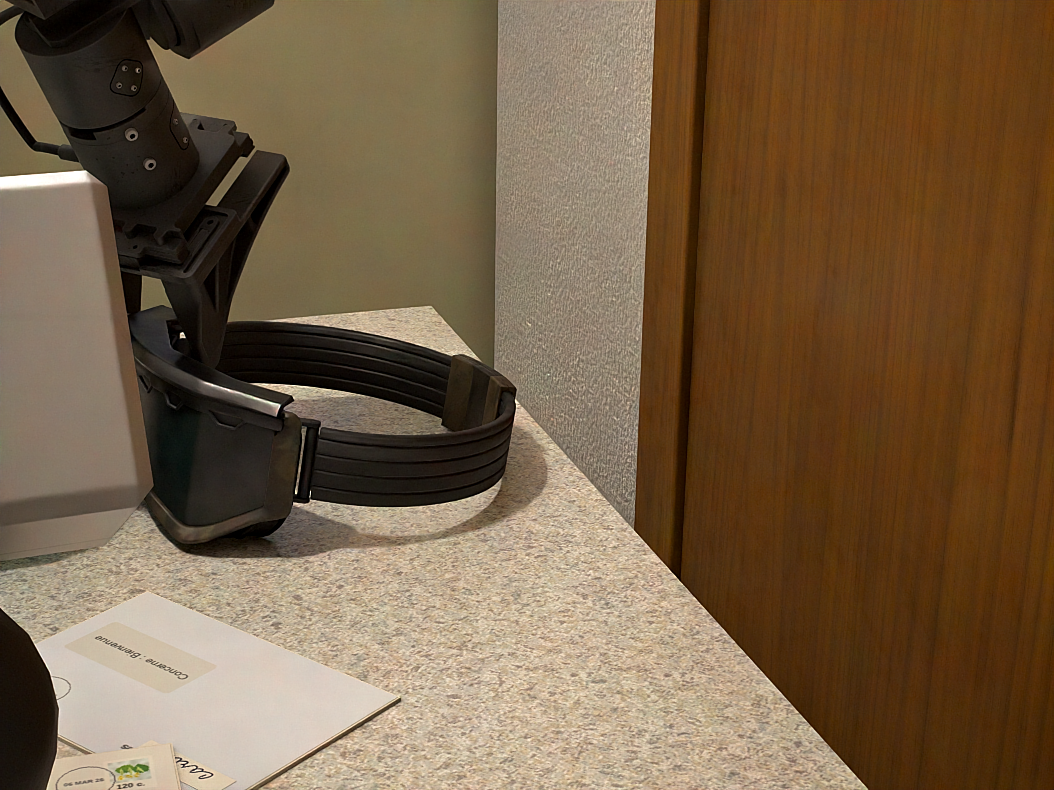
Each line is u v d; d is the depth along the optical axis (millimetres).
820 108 1016
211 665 836
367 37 1576
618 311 1387
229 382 932
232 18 924
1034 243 829
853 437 1015
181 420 941
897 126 937
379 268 1652
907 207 935
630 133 1328
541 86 1510
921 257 926
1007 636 883
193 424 936
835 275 1018
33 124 1515
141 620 874
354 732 789
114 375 147
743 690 828
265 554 948
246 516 934
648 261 1263
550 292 1539
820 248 1032
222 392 921
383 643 862
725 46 1128
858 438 1010
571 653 856
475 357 1229
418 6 1581
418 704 811
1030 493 852
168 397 946
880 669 1011
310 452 934
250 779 750
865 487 1008
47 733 163
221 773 754
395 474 944
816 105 1020
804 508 1083
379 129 1607
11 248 147
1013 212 843
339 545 959
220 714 796
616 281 1385
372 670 839
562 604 902
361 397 1157
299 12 1551
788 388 1089
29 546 159
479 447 977
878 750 1022
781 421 1102
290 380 1124
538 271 1565
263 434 925
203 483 940
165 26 912
